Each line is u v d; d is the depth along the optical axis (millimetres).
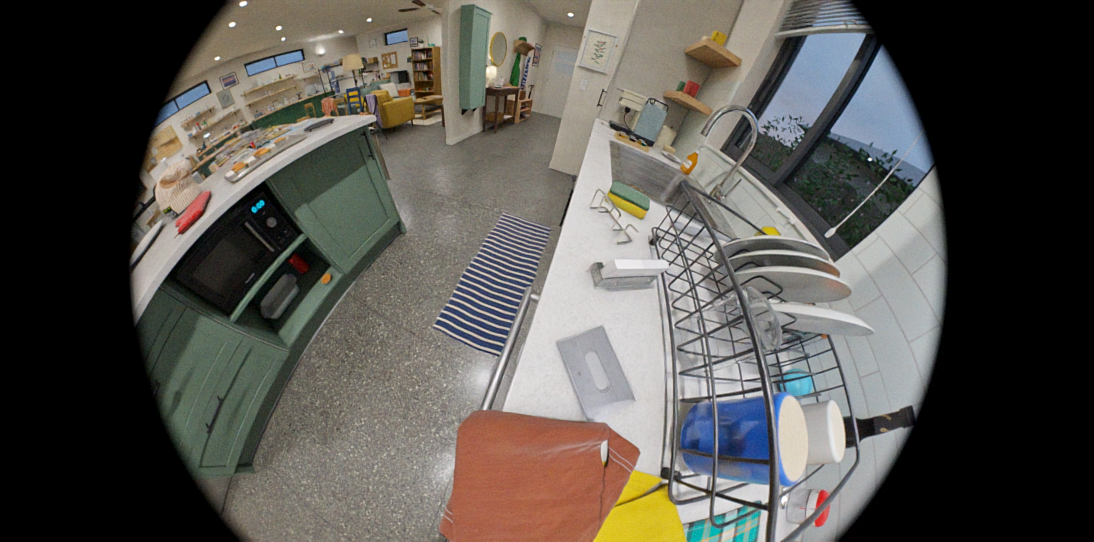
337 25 1520
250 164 293
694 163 719
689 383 180
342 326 831
